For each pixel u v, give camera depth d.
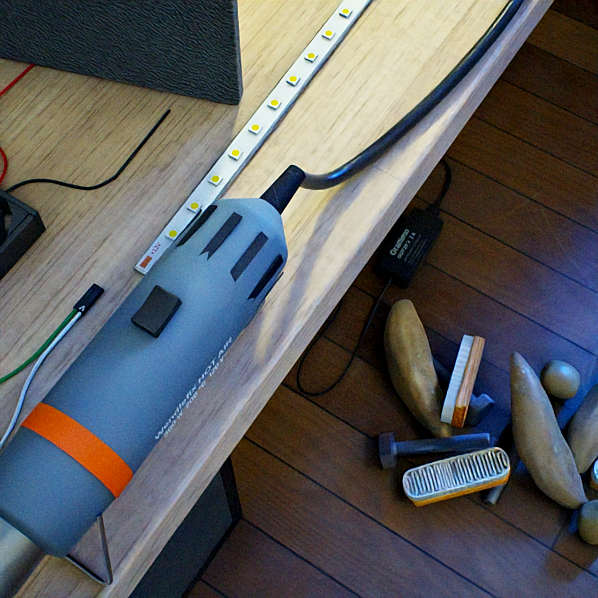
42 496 0.314
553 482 1.126
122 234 0.424
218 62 0.430
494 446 1.194
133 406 0.330
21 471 0.317
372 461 1.186
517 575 1.122
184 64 0.438
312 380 1.236
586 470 1.179
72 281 0.413
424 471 1.148
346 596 1.111
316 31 0.477
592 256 1.318
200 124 0.451
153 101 0.458
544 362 1.246
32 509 0.313
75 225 0.426
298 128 0.450
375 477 1.176
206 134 0.448
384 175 0.437
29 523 0.312
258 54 0.471
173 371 0.339
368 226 0.425
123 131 0.450
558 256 1.318
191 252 0.354
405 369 1.184
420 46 0.473
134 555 0.360
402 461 1.185
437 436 1.167
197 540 1.001
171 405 0.341
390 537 1.143
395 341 1.194
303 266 0.416
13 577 0.315
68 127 0.451
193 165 0.440
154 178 0.437
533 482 1.173
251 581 1.120
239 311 0.357
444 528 1.147
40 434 0.322
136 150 0.443
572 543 1.138
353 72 0.465
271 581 1.120
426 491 1.148
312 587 1.116
